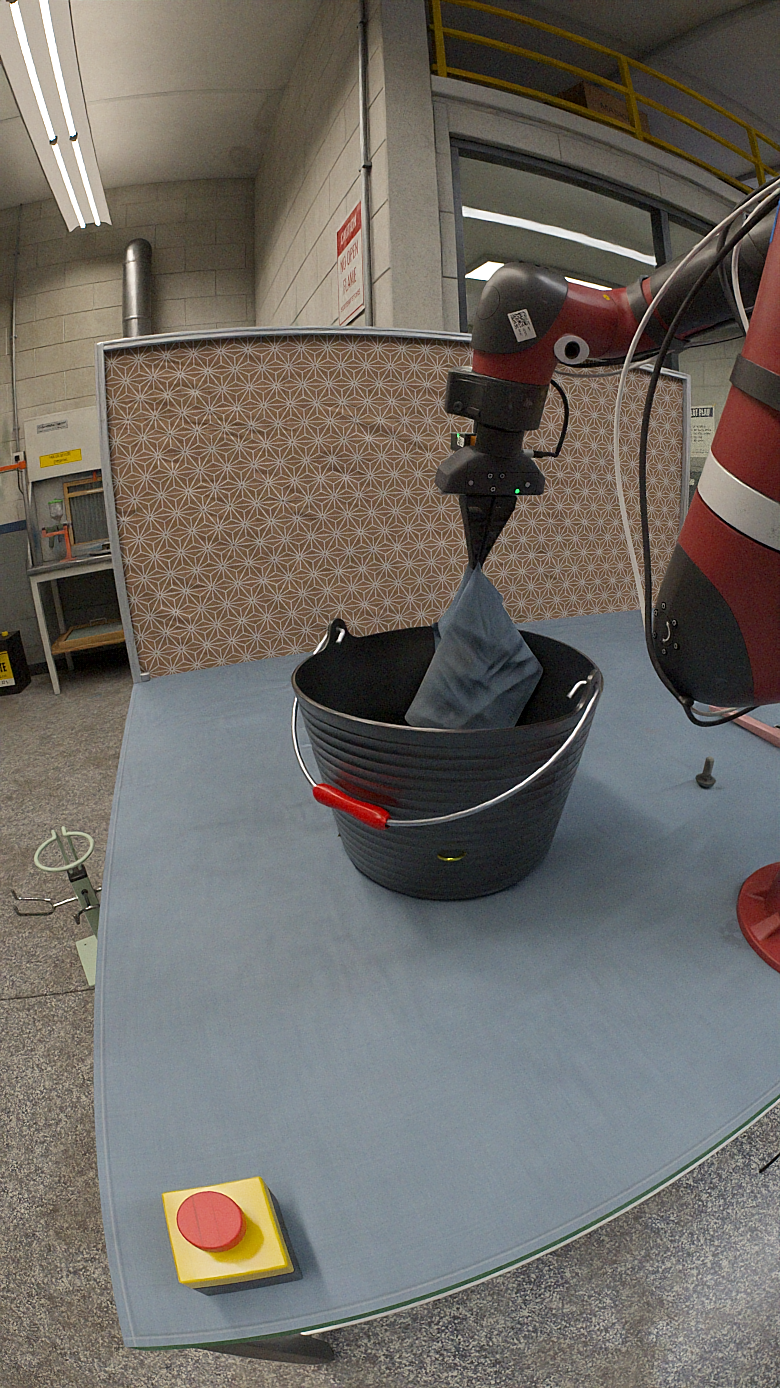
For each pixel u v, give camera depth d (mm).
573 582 1624
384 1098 378
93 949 1405
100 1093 359
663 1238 662
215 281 3138
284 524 1273
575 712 499
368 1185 307
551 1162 316
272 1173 313
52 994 1239
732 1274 546
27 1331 405
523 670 702
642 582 1722
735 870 596
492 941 536
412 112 972
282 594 1336
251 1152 328
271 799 793
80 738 2720
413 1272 243
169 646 1280
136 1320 185
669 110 1134
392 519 1362
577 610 1667
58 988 1259
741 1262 564
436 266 1209
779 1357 336
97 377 971
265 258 2747
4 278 2535
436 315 1268
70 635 3459
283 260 2297
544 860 649
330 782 581
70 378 3064
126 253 2683
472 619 686
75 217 2252
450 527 1424
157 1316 192
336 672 713
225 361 1076
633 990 460
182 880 628
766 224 287
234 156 2489
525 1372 454
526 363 481
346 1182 309
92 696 3278
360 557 1371
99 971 487
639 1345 463
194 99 1728
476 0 1056
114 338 3063
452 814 492
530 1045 418
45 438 2988
